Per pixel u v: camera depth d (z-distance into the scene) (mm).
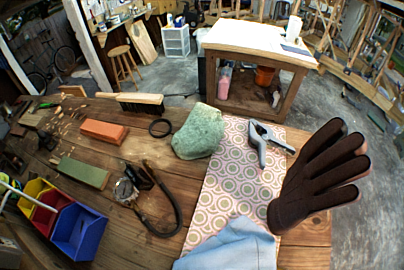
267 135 451
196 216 365
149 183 385
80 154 478
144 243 330
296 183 245
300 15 3473
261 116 1707
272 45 1143
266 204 373
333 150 172
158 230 349
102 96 541
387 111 1614
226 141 487
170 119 550
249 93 1836
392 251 700
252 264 269
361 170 128
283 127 517
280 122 1692
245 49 1121
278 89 1526
